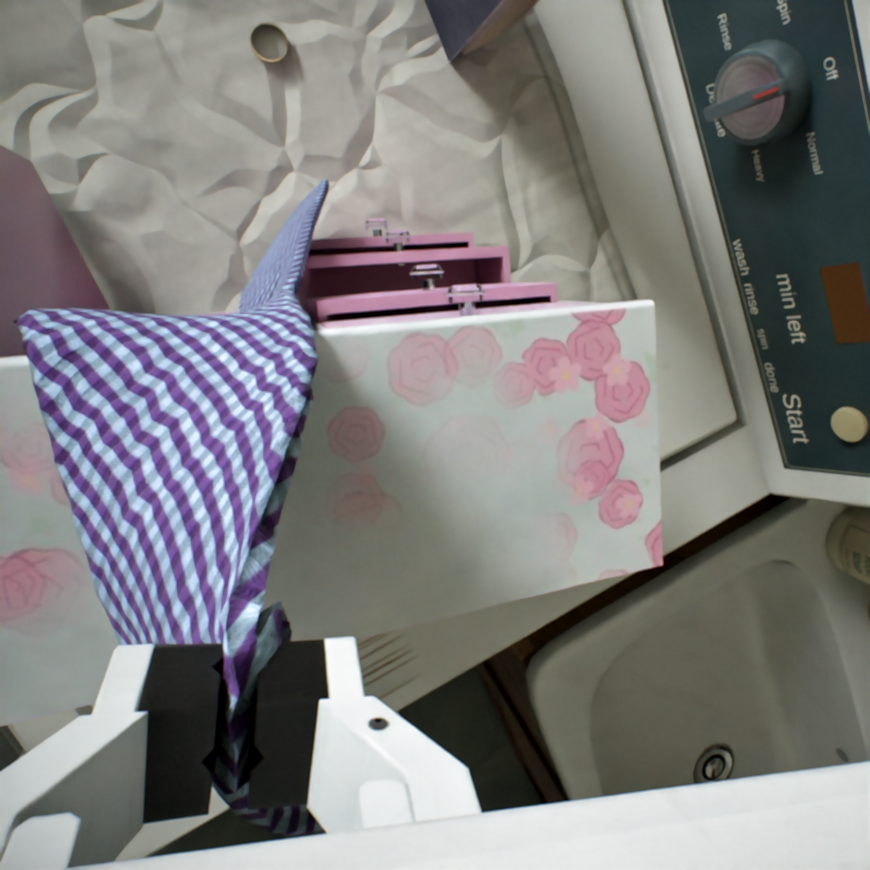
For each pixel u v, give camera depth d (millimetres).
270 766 101
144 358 182
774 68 428
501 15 386
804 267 497
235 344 188
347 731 96
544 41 474
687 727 911
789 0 426
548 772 951
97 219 396
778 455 591
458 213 471
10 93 373
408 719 1529
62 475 171
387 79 441
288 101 423
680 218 535
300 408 152
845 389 517
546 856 71
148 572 146
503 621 540
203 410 168
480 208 476
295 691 101
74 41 380
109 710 91
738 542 720
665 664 879
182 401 172
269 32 413
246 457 147
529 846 72
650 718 885
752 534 725
